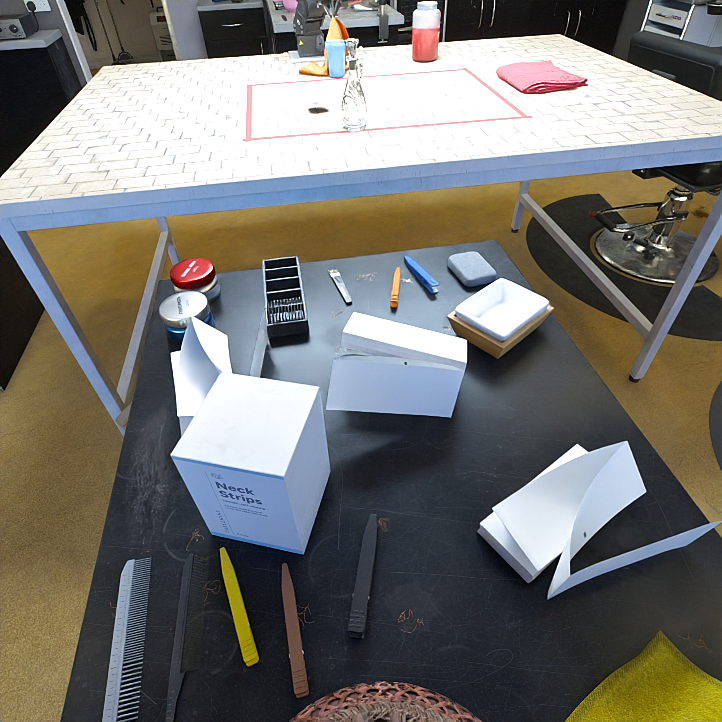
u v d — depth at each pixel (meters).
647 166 1.175
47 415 1.747
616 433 0.571
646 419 1.654
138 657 0.415
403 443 0.569
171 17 3.596
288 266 0.842
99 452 1.621
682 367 1.828
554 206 2.773
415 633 0.422
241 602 0.436
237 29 3.426
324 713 0.277
